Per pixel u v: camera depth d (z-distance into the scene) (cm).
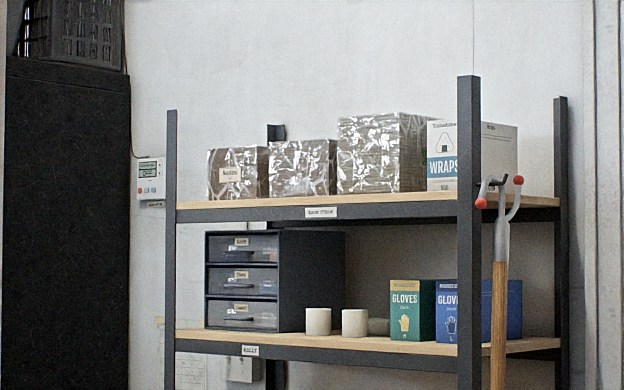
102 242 331.5
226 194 273.4
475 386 218.0
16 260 308.7
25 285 310.7
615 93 242.4
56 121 320.2
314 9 298.8
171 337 270.5
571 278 248.6
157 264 333.4
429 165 235.4
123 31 347.3
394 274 279.0
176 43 331.9
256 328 268.7
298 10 302.3
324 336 250.6
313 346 243.1
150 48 339.1
